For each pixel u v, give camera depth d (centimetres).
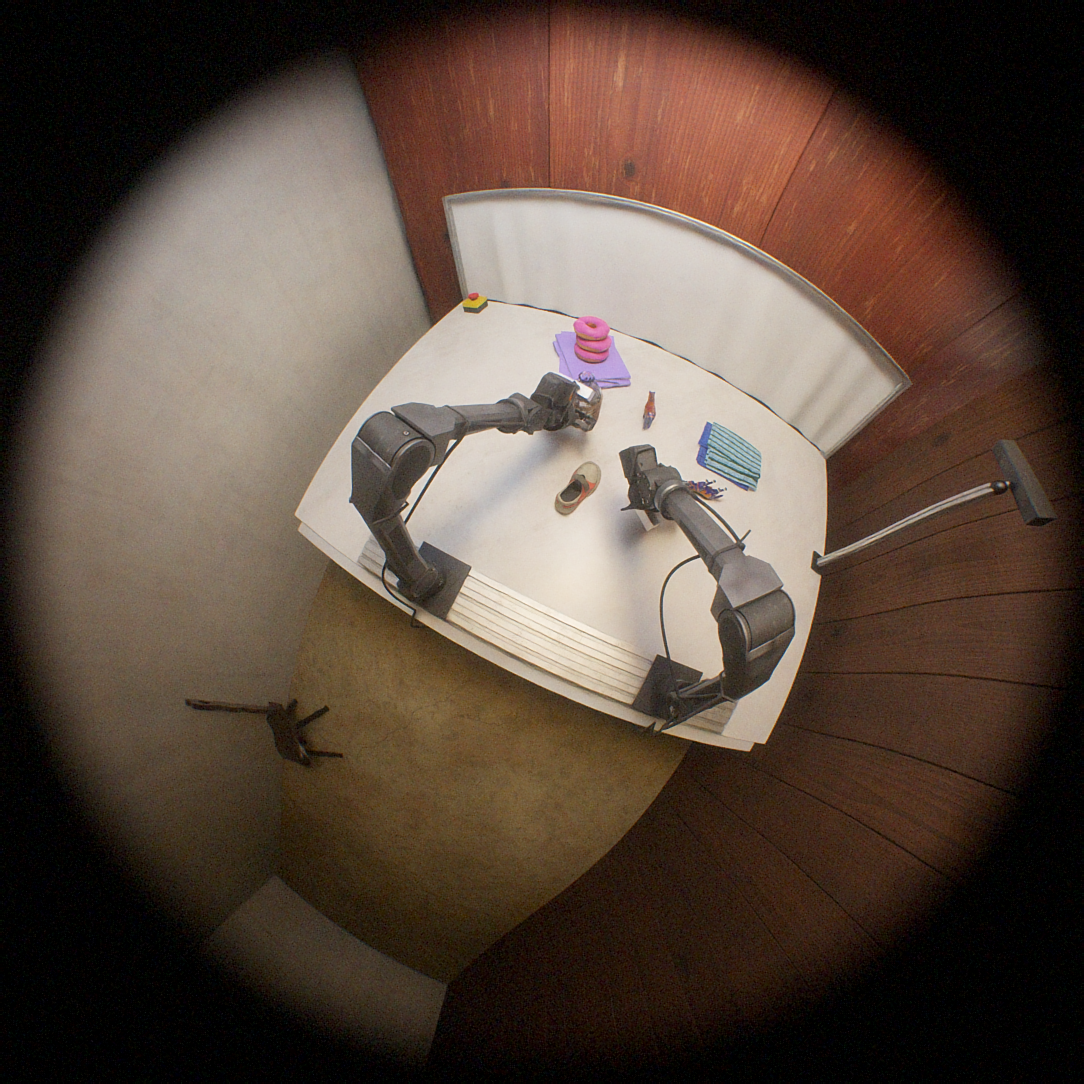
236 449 62.2
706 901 28.9
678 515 40.6
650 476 46.1
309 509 77.3
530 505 76.2
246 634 88.5
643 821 105.4
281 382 70.0
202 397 35.5
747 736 60.1
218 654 66.5
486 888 91.8
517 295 92.6
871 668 39.4
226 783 50.6
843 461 78.4
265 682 103.6
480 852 104.2
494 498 76.7
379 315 97.1
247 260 22.0
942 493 22.9
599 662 64.2
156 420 22.0
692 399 84.6
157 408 21.0
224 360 37.1
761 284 42.8
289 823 90.0
